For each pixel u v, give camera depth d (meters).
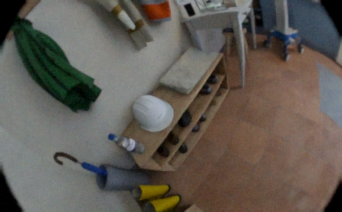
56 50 0.234
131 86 0.683
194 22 0.668
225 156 0.707
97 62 0.473
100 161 0.671
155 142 0.537
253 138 0.660
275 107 0.658
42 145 0.300
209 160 0.752
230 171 0.625
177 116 0.562
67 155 0.312
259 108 0.745
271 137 0.577
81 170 0.554
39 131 0.283
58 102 0.369
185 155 0.828
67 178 0.380
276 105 0.659
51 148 0.358
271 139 0.570
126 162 0.867
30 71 0.135
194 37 0.802
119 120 0.703
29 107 0.211
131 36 0.516
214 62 0.657
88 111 0.526
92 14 0.319
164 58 0.777
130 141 0.471
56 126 0.381
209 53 0.713
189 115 0.749
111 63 0.534
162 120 0.579
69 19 0.239
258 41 1.147
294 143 0.427
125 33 0.510
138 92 0.737
